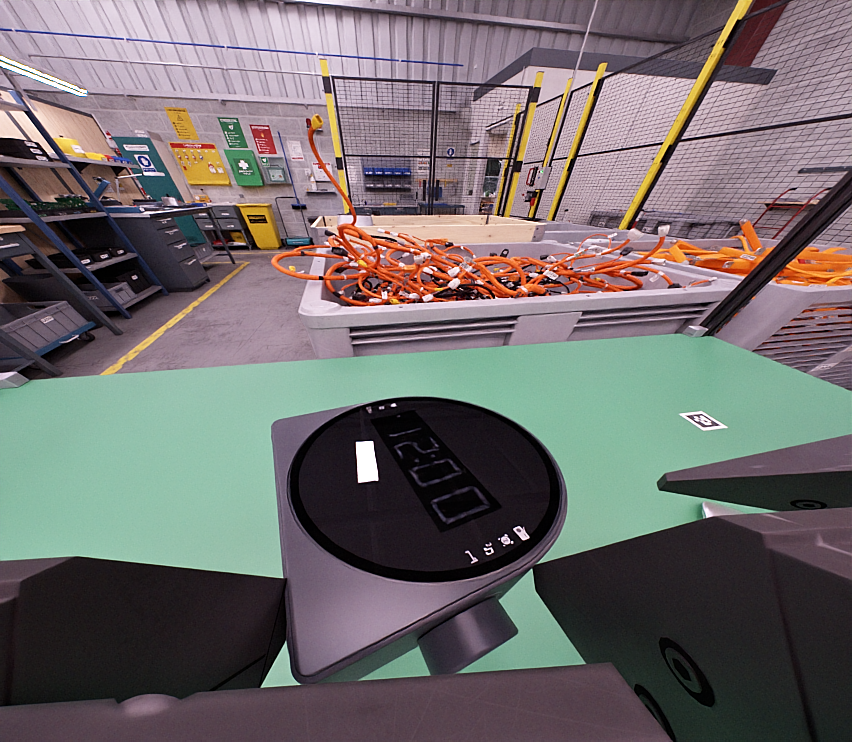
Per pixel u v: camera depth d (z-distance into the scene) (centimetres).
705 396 48.4
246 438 39.7
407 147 500.3
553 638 22.0
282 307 272.0
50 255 222.5
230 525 29.3
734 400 47.5
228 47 381.2
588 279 96.1
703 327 67.7
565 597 7.7
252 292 312.0
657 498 32.2
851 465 8.6
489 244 139.2
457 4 397.4
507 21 411.9
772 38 377.3
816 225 49.2
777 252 54.4
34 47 366.0
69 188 260.4
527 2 409.3
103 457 36.8
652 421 43.0
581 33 441.9
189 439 39.5
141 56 385.9
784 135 381.7
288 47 402.1
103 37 358.3
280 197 503.5
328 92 253.0
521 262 119.1
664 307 79.0
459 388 50.1
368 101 455.2
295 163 489.9
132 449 37.9
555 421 42.9
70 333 188.0
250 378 52.5
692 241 153.9
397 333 68.7
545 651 21.4
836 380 125.8
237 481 33.8
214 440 39.4
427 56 431.8
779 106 381.6
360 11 388.0
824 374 118.5
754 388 50.5
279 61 408.6
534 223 153.7
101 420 42.7
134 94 388.2
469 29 416.6
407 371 54.8
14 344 150.4
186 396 47.8
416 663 20.8
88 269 215.2
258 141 460.6
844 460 8.8
